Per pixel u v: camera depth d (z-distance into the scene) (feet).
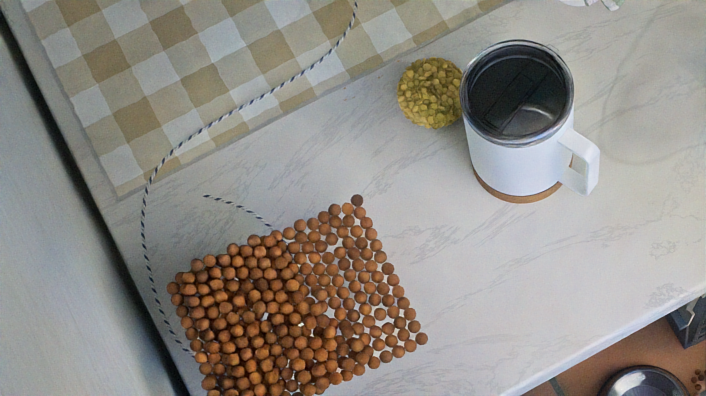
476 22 3.493
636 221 3.309
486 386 3.198
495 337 3.234
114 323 2.977
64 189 3.276
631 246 3.290
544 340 3.226
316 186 3.371
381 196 3.356
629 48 3.453
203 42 3.504
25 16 3.548
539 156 3.059
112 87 3.475
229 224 3.349
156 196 3.380
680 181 3.337
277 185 3.376
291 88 3.451
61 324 2.456
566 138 3.037
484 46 3.471
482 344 3.230
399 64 3.465
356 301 2.958
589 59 3.448
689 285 3.254
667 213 3.312
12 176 2.740
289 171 3.386
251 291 2.934
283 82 3.447
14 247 2.416
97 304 2.901
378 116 3.423
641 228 3.303
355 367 2.901
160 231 3.351
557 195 3.338
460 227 3.323
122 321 3.089
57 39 3.523
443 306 3.262
